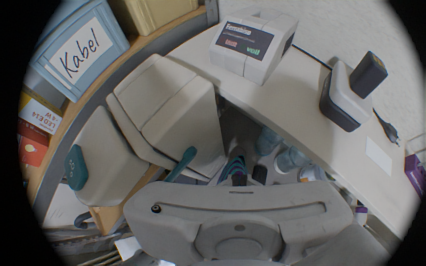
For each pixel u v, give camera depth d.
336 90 0.118
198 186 0.131
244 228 0.068
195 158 0.237
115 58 0.171
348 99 0.110
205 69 0.195
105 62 0.159
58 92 0.138
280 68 0.192
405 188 0.090
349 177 0.121
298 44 0.220
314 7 0.135
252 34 0.141
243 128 0.602
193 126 0.167
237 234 0.068
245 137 0.585
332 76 0.141
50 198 0.112
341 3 0.097
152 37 0.192
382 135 0.137
